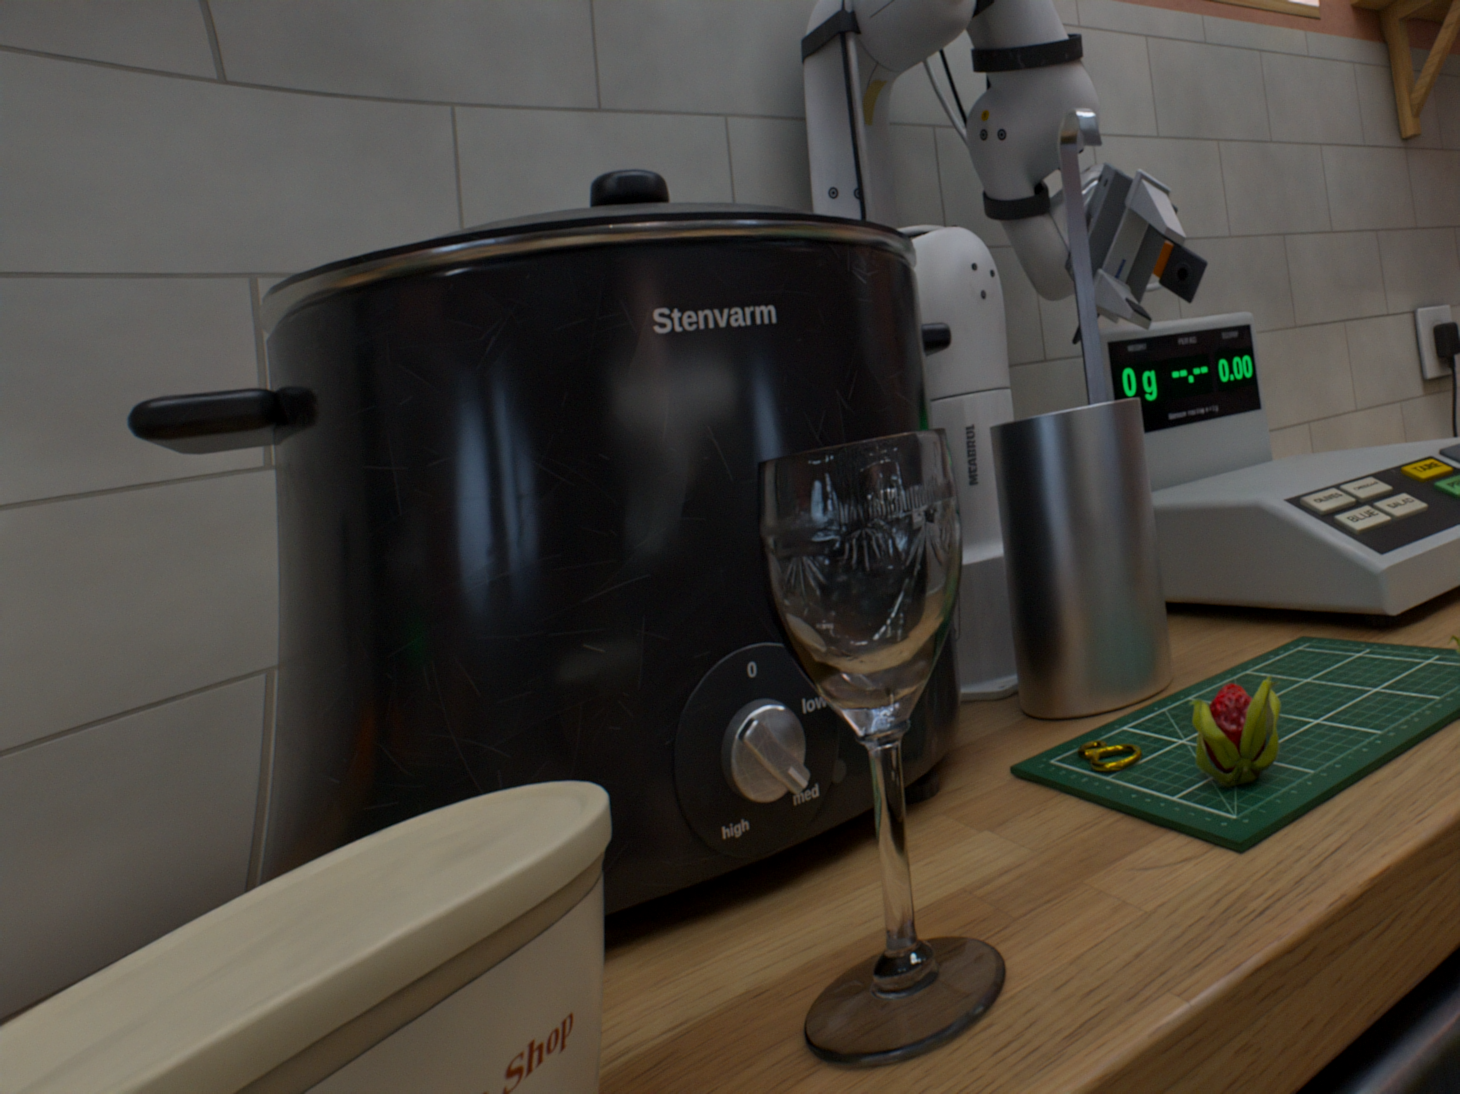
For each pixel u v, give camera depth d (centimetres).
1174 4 118.8
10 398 58.6
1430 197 146.6
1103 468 59.5
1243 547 73.5
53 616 58.3
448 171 69.0
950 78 89.0
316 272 40.1
